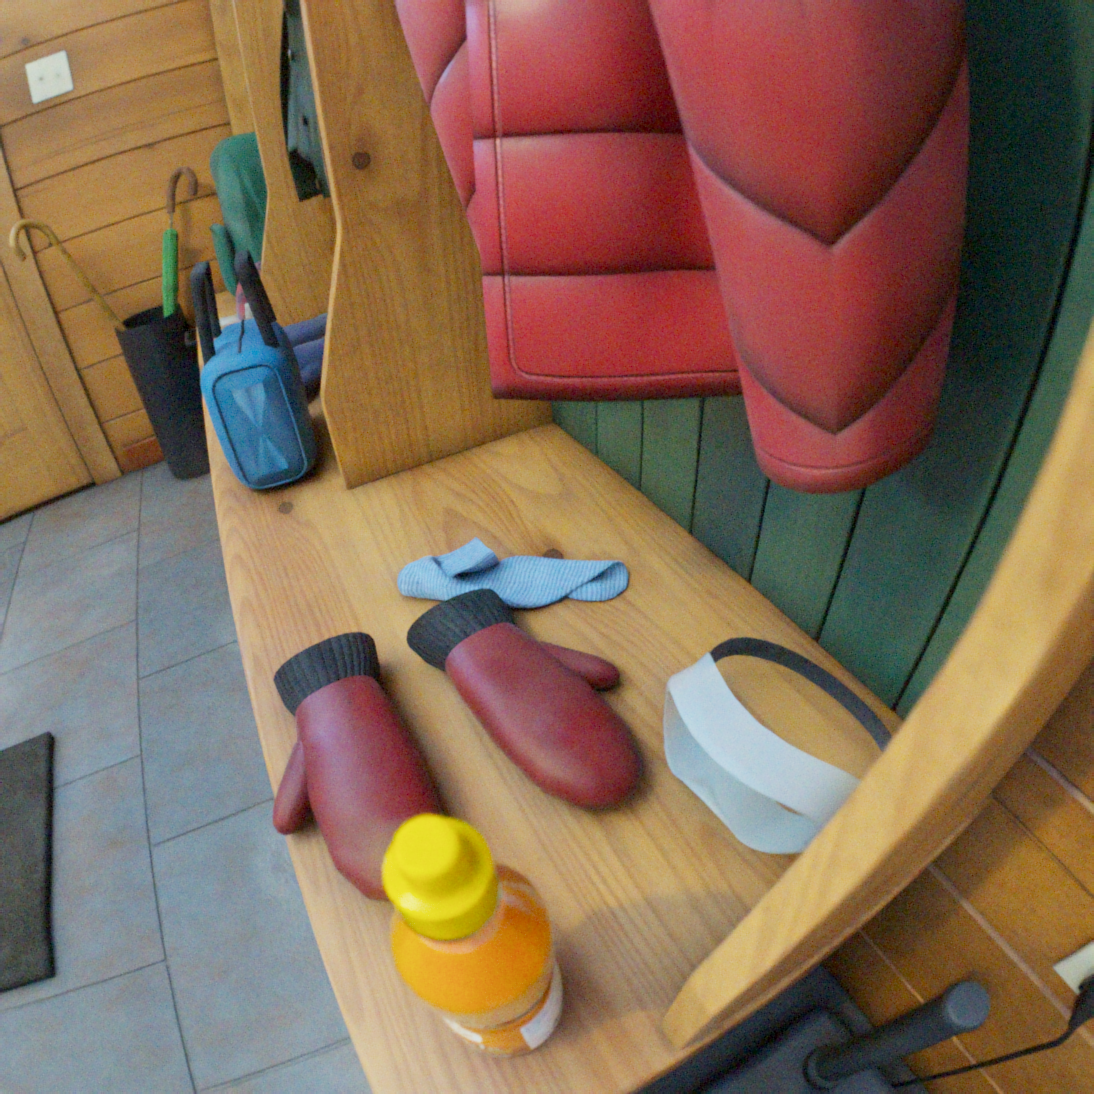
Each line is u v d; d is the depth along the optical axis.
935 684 0.141
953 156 0.187
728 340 0.359
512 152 0.303
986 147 0.241
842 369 0.231
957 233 0.214
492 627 0.500
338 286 0.611
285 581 0.629
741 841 0.390
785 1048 0.547
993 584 0.123
